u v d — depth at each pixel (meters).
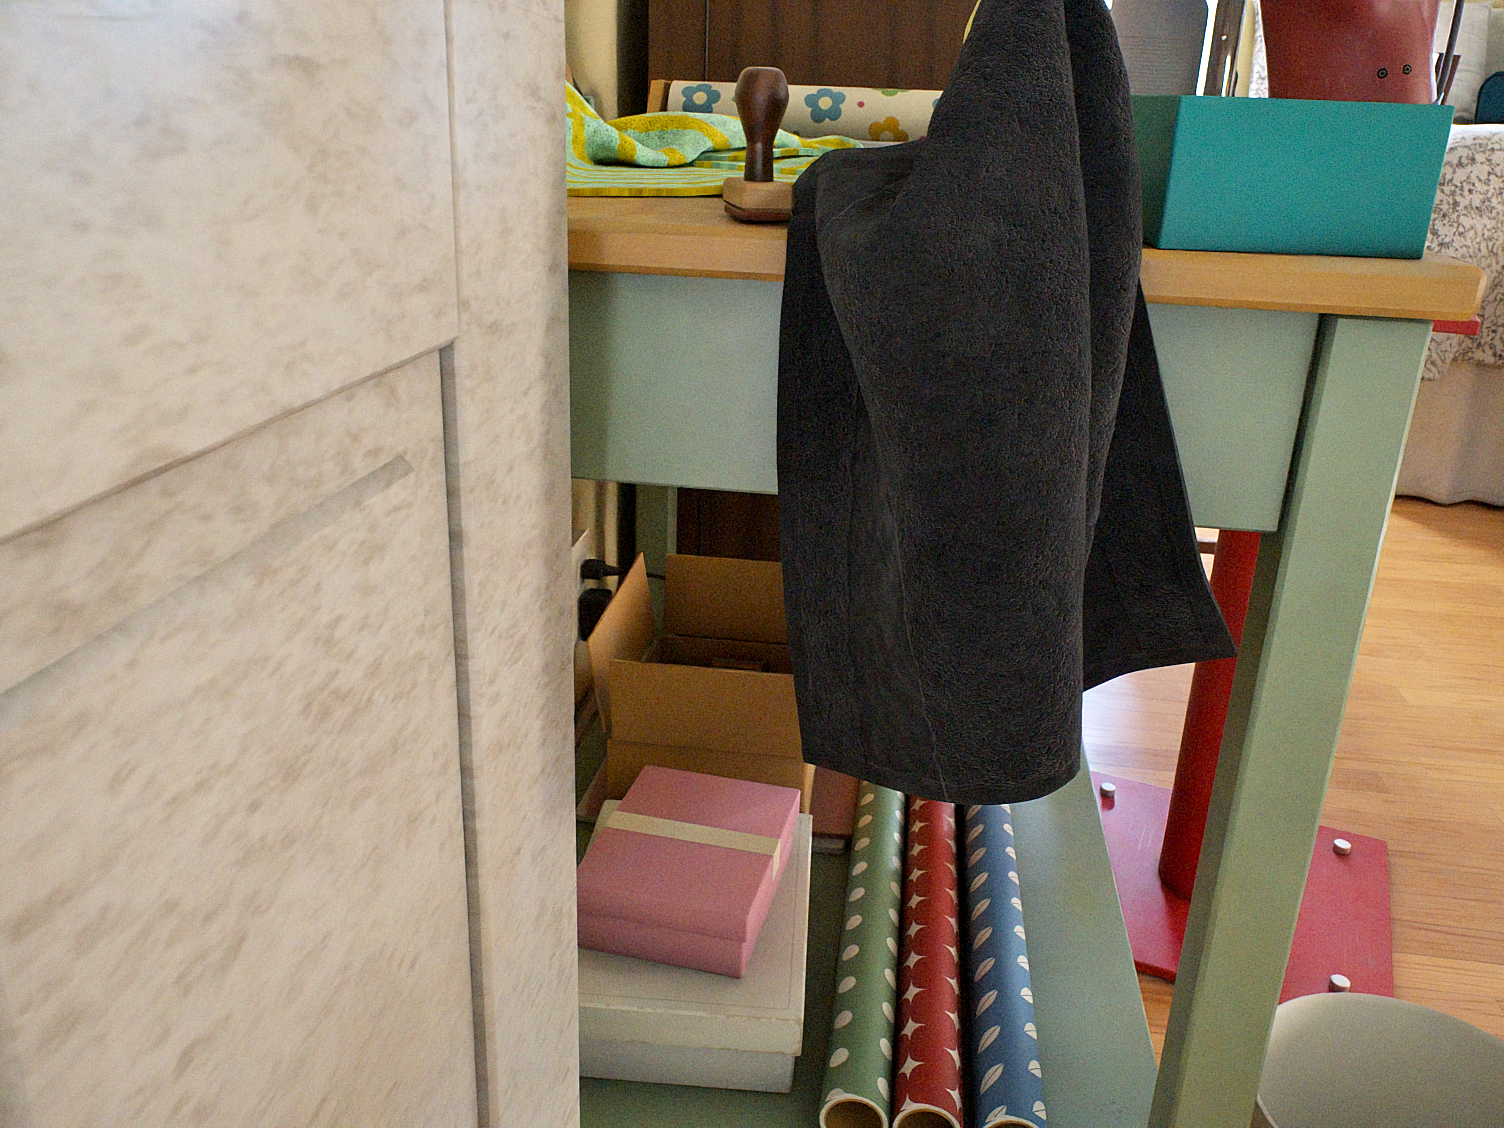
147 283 0.238
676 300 0.567
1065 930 1.006
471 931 0.470
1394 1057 0.858
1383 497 0.543
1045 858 1.101
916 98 1.228
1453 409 2.747
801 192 0.547
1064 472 0.477
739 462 0.589
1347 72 1.048
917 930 0.936
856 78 1.342
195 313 0.253
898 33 1.321
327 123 0.297
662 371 0.579
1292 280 0.507
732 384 0.577
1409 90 1.045
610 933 0.851
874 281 0.463
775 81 0.540
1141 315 0.514
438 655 0.414
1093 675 0.600
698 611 1.236
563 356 0.491
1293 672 0.576
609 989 0.822
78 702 0.234
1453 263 0.505
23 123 0.203
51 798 0.229
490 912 0.469
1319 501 0.547
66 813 0.234
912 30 1.318
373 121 0.320
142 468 0.241
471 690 0.434
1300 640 0.570
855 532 0.544
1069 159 0.464
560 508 0.506
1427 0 1.041
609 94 1.356
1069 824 1.155
